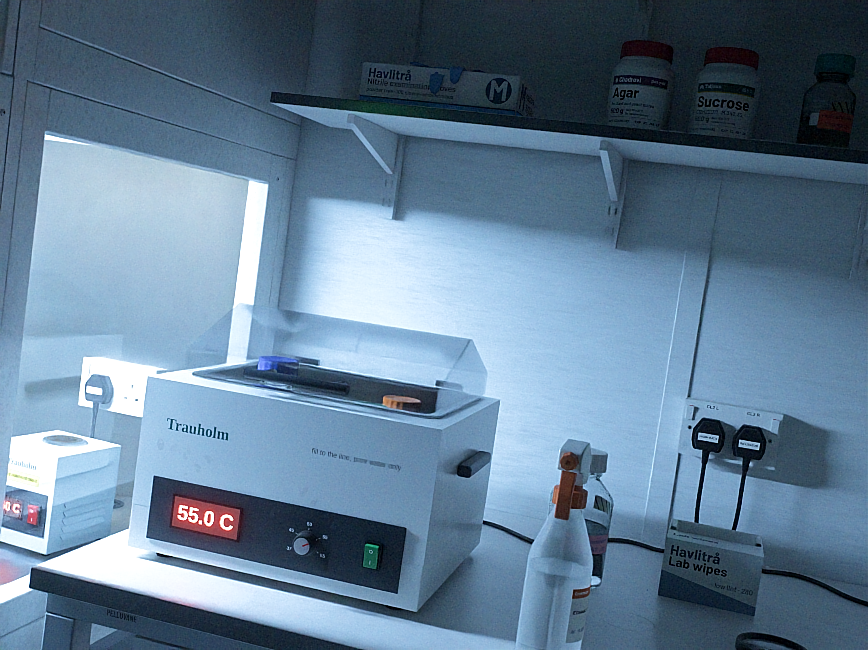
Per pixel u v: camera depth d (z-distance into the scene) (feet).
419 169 5.876
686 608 4.535
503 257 5.761
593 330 5.639
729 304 5.443
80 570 3.979
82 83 4.065
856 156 4.456
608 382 5.625
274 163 5.789
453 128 5.187
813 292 5.330
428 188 5.865
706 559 4.604
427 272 5.882
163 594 3.847
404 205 5.906
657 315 5.544
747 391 5.432
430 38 5.835
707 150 4.695
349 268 6.008
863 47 5.232
